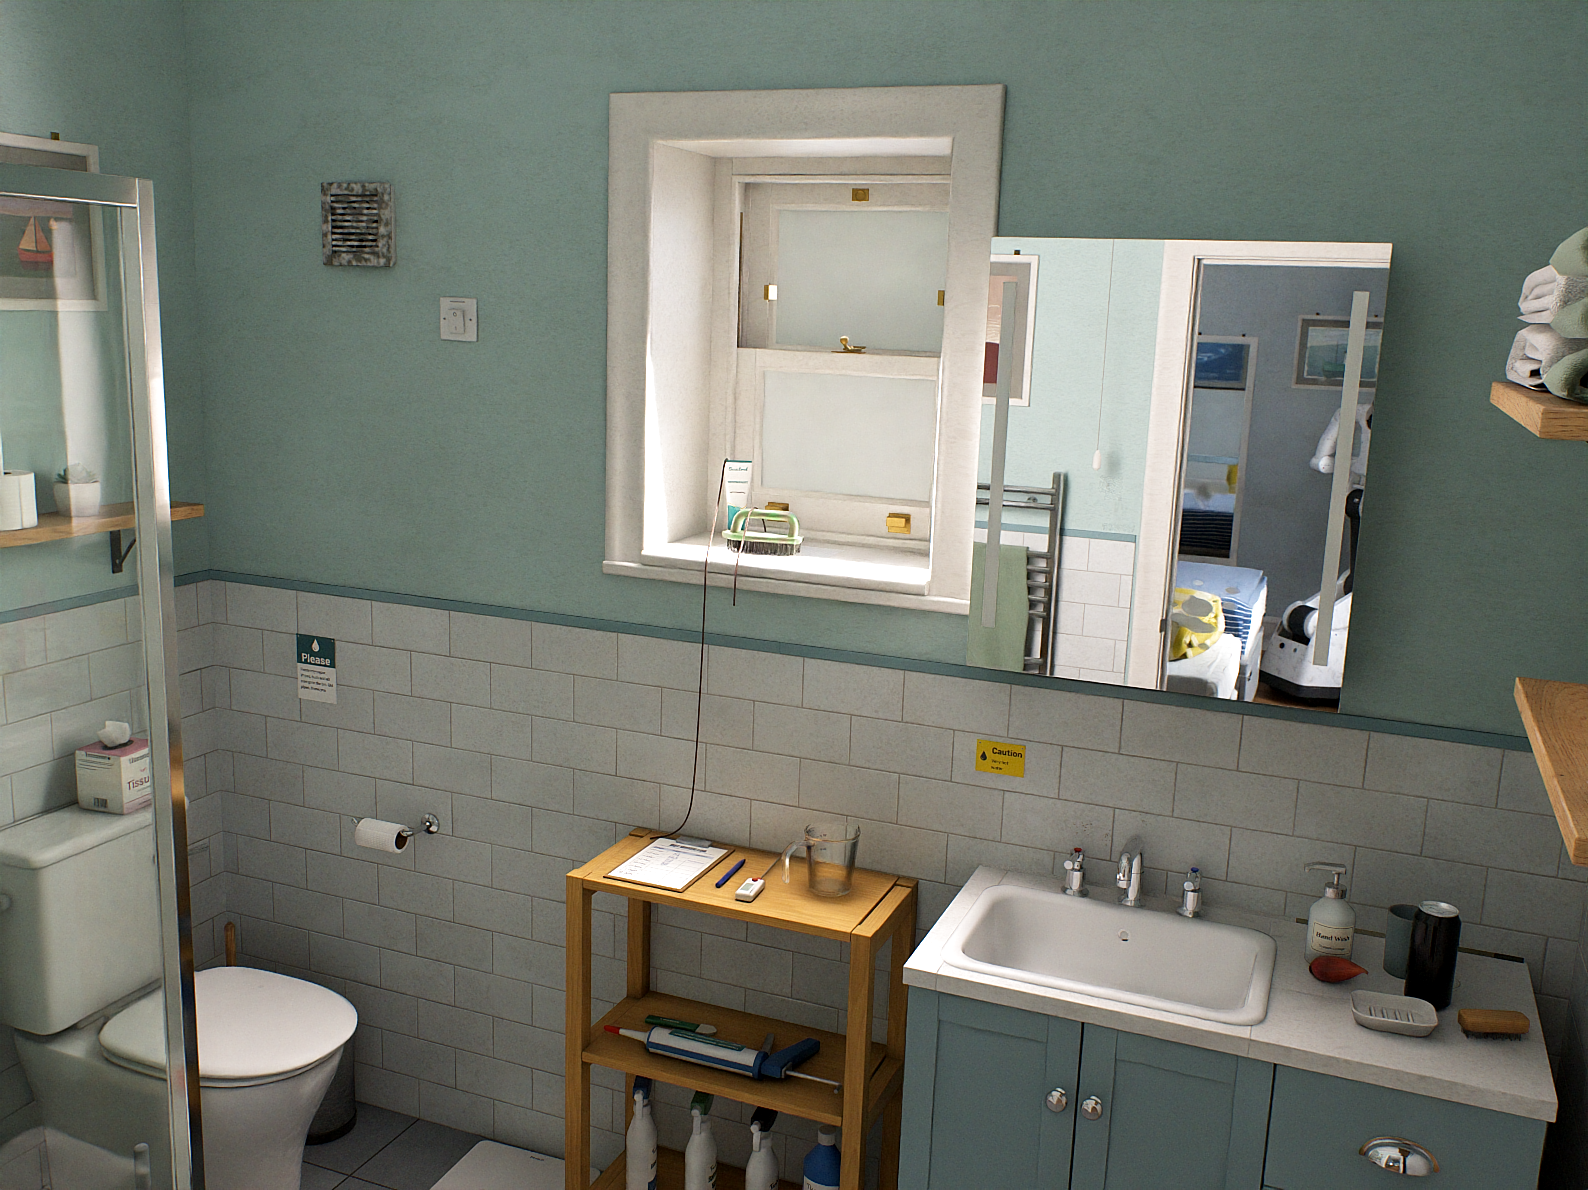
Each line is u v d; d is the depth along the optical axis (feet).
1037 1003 7.074
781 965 9.342
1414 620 7.559
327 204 9.555
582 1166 9.106
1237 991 7.745
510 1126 10.432
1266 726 7.915
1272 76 7.367
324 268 9.781
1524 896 7.565
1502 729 7.490
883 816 8.883
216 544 10.564
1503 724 7.484
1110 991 7.069
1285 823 7.967
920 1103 7.460
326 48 9.473
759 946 9.380
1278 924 7.985
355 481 9.991
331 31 9.436
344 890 10.641
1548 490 7.218
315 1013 9.209
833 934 8.115
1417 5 7.068
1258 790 7.992
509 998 10.232
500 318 9.329
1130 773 8.249
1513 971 7.503
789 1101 8.446
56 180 6.040
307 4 9.470
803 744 9.005
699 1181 9.042
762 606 8.977
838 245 9.634
